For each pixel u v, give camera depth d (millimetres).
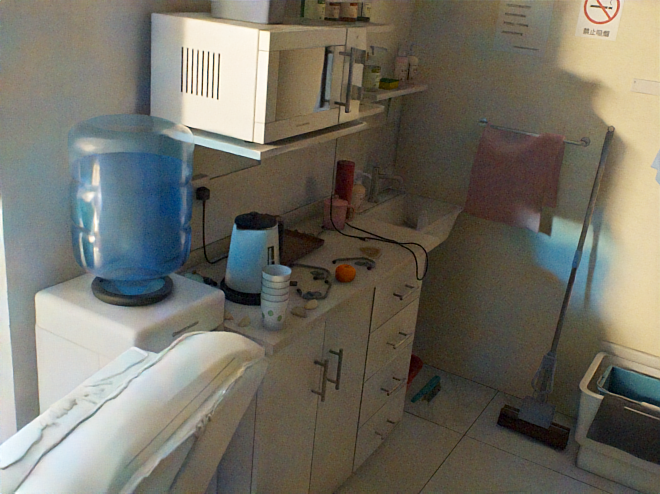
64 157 1731
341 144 2857
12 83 1562
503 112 3028
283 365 1981
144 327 1596
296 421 2137
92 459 776
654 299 2913
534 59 2910
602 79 2801
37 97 1625
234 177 2301
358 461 2659
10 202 1634
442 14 3053
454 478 2758
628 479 2780
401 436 2975
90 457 778
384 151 3205
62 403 952
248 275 2014
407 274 2599
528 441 3022
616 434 2690
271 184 2517
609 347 3021
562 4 2804
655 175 2793
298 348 2031
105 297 1674
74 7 1647
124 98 1844
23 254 1701
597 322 3054
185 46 1778
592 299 3040
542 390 3009
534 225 3003
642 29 2687
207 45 1743
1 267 1674
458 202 3234
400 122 3269
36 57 1596
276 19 1806
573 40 2818
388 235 2659
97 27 1716
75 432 811
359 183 2925
